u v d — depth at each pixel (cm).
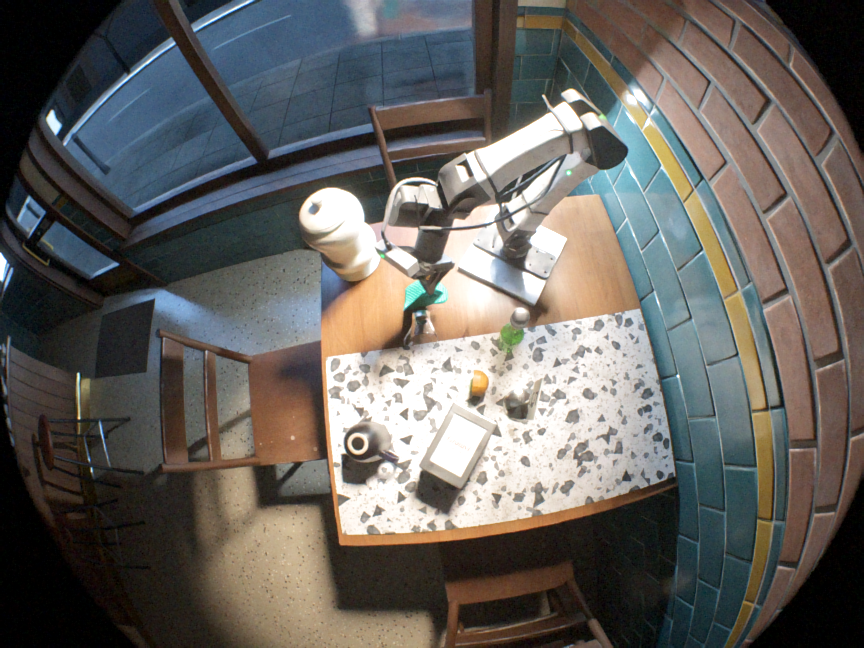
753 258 36.7
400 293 79.8
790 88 17.3
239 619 110.3
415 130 121.3
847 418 16.5
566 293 76.4
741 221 37.7
